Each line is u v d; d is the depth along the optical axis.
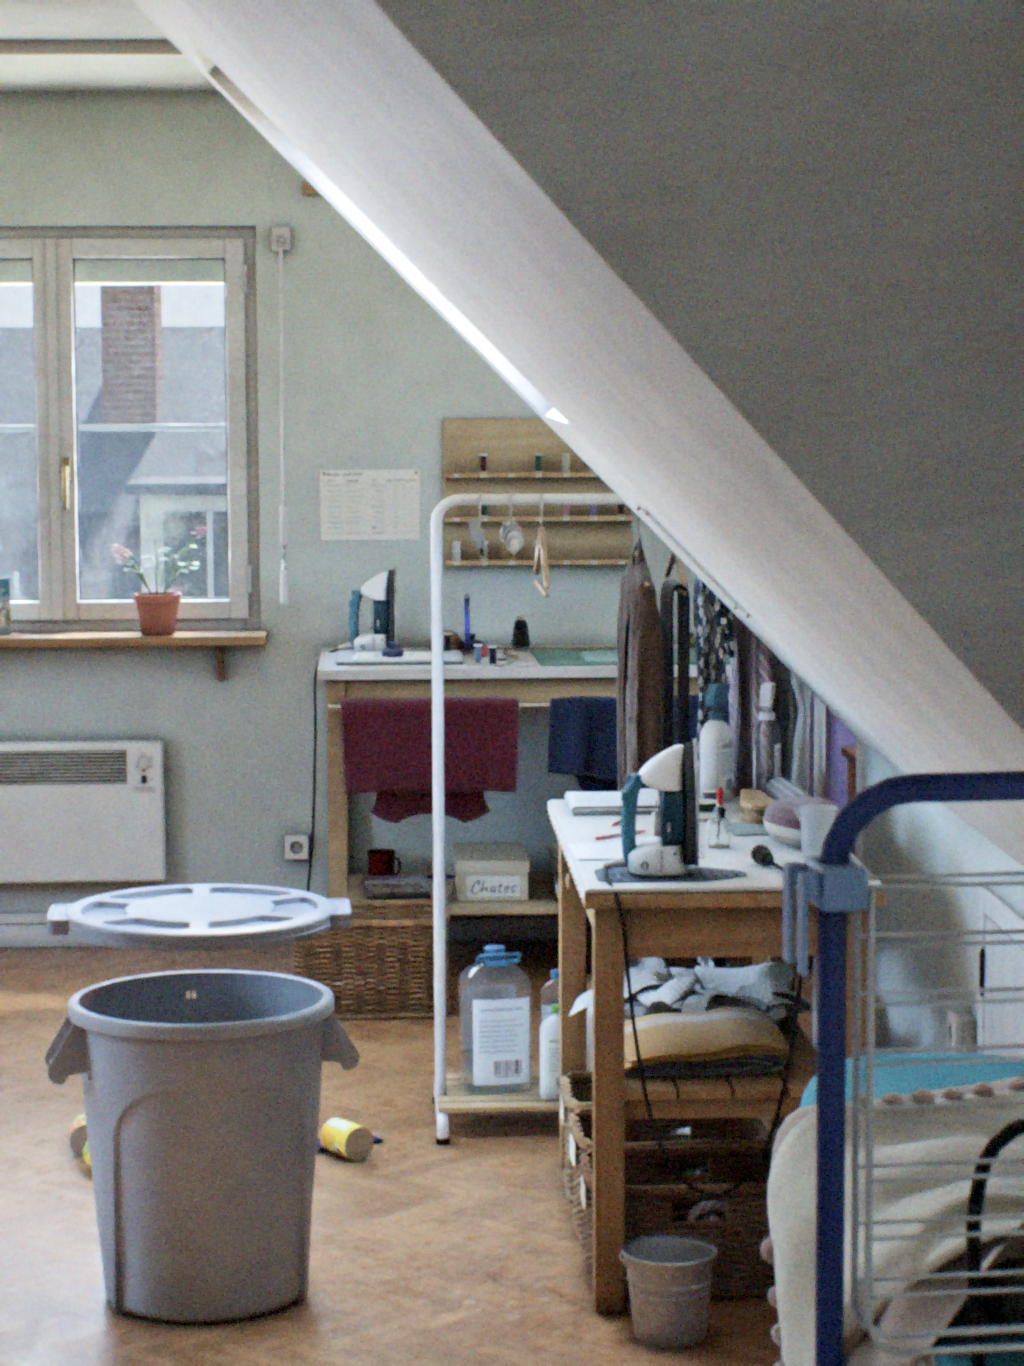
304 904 5.598
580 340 3.175
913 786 2.146
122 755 8.752
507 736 8.158
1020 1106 3.518
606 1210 5.437
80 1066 5.431
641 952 5.405
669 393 2.738
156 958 8.718
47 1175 6.396
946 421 2.313
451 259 4.035
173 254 8.715
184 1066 5.305
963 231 2.185
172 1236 5.368
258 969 8.554
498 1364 5.179
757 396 2.288
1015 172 2.150
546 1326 5.382
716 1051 5.511
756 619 5.658
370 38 2.284
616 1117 5.419
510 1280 5.652
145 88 8.562
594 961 5.390
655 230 2.174
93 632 8.783
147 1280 5.401
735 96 2.095
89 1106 5.446
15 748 8.738
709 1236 5.623
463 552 8.822
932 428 2.317
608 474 5.857
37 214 8.673
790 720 6.539
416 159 2.976
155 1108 5.333
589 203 2.155
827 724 8.381
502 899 8.421
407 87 2.370
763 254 2.193
